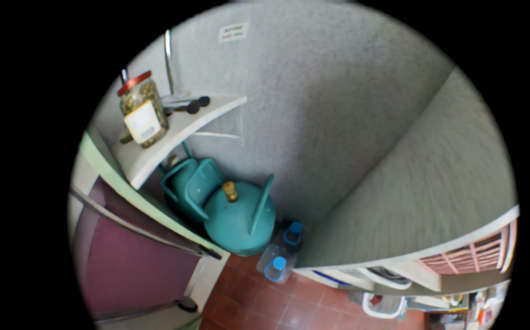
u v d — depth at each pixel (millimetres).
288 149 349
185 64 106
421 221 95
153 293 251
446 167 67
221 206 368
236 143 395
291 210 659
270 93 211
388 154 209
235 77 178
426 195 95
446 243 58
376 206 199
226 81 188
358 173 318
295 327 658
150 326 175
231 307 632
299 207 602
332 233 357
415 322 762
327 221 464
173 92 137
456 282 133
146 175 116
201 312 553
